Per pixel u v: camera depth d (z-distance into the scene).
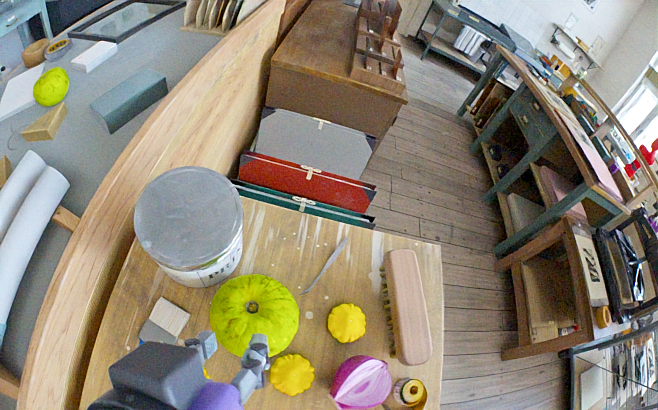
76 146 0.379
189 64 0.586
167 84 0.527
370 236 0.428
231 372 0.266
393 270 0.353
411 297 0.334
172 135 0.444
